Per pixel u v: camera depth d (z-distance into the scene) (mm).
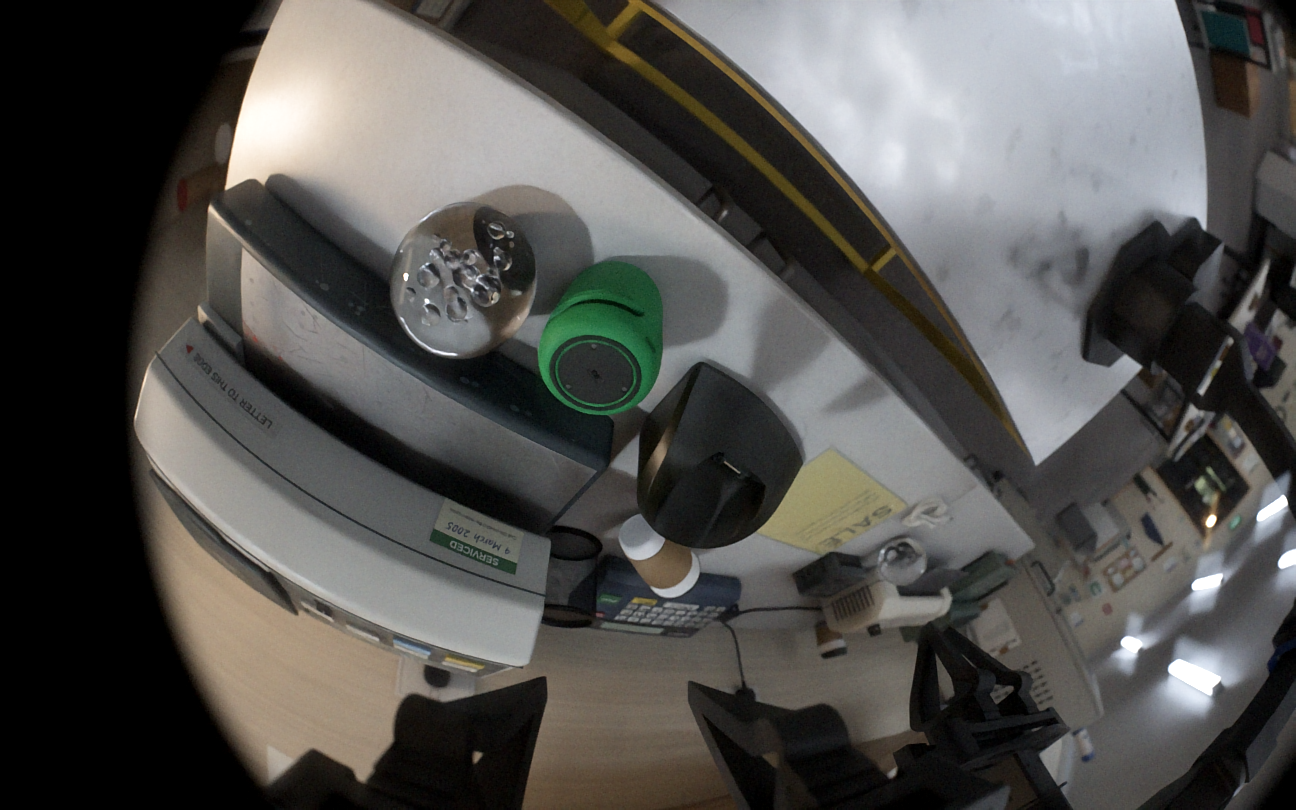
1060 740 1583
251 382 77
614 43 538
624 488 322
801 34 134
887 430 347
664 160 494
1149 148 186
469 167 132
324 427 138
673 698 519
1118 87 149
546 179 151
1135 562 4533
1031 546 987
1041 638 932
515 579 190
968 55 145
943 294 264
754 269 215
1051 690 795
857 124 173
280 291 79
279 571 69
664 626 477
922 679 172
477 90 107
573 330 135
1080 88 155
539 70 338
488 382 179
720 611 489
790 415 304
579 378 150
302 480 97
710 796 394
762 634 786
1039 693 819
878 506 449
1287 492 102
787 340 254
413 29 66
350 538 112
